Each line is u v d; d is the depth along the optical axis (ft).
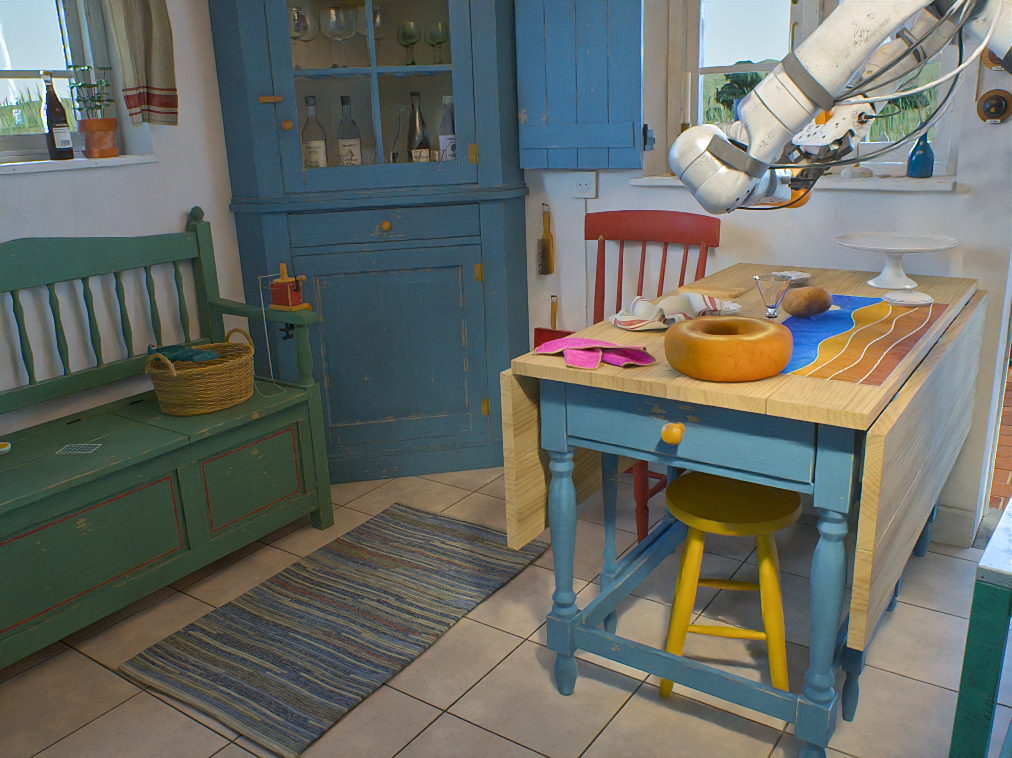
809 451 4.391
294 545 8.189
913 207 7.181
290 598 7.231
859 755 5.239
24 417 7.385
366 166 8.670
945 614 6.649
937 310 5.932
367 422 9.447
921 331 5.406
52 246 7.227
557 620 5.711
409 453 9.592
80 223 7.560
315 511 8.434
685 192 8.307
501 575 7.446
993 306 7.031
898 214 7.263
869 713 5.602
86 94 8.071
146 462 6.745
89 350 7.789
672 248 8.538
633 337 5.544
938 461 5.737
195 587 7.498
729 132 3.716
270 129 8.412
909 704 5.667
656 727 5.569
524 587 7.304
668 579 7.336
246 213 8.749
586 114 8.444
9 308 7.158
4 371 7.192
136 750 5.527
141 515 6.809
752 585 6.178
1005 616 2.593
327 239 8.806
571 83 8.443
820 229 7.671
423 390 9.453
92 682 6.236
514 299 9.452
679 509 5.525
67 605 6.389
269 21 8.132
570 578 5.654
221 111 8.577
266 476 7.821
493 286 9.257
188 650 6.550
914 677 5.934
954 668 6.006
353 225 8.812
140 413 7.532
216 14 8.239
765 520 5.312
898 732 5.416
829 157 4.377
